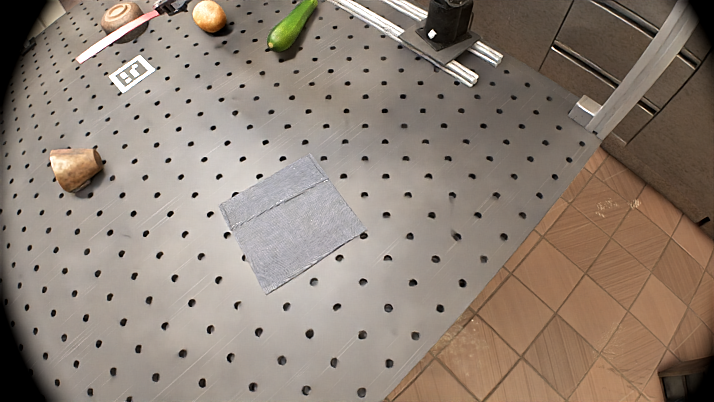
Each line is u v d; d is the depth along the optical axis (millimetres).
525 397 1004
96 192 563
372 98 638
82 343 446
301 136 602
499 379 1032
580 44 1133
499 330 1101
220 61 701
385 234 514
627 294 1133
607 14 988
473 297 468
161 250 511
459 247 502
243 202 540
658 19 866
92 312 467
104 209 547
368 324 456
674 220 1254
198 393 419
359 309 465
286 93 650
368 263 494
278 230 518
